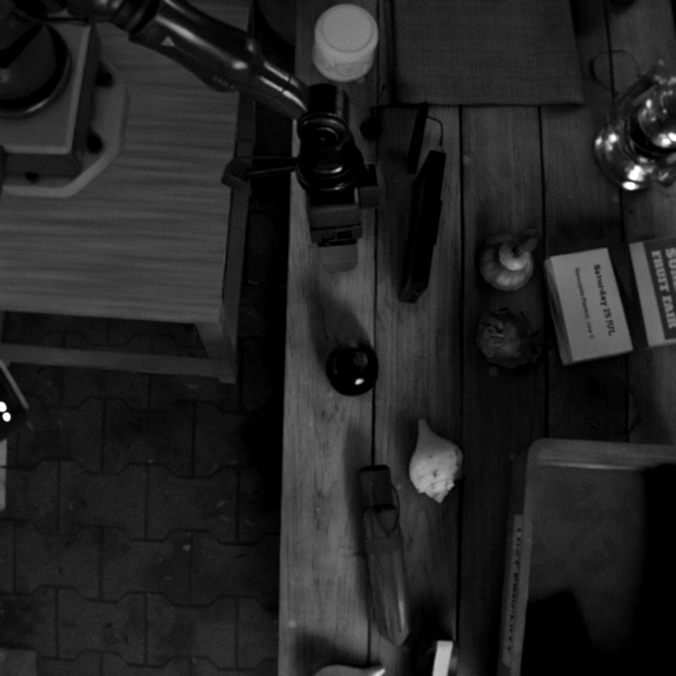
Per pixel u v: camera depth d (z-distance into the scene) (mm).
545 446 1215
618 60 1461
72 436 2111
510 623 1244
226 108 1375
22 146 1170
